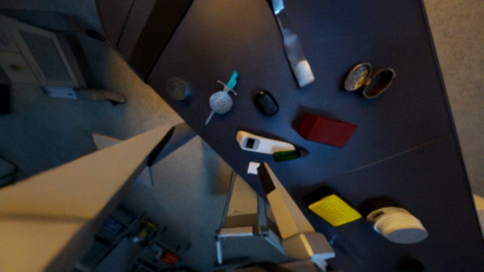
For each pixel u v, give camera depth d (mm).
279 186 96
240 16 197
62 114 1524
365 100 221
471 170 1030
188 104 282
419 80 197
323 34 190
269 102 223
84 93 992
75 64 959
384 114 226
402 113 221
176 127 706
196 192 1803
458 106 851
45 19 780
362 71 198
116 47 251
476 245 333
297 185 339
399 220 270
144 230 2270
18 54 726
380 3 167
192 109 286
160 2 204
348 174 296
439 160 248
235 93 253
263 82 236
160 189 1921
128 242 2812
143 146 54
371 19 175
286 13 186
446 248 355
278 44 205
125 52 253
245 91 248
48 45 851
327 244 69
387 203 302
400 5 165
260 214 1790
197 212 2052
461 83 795
